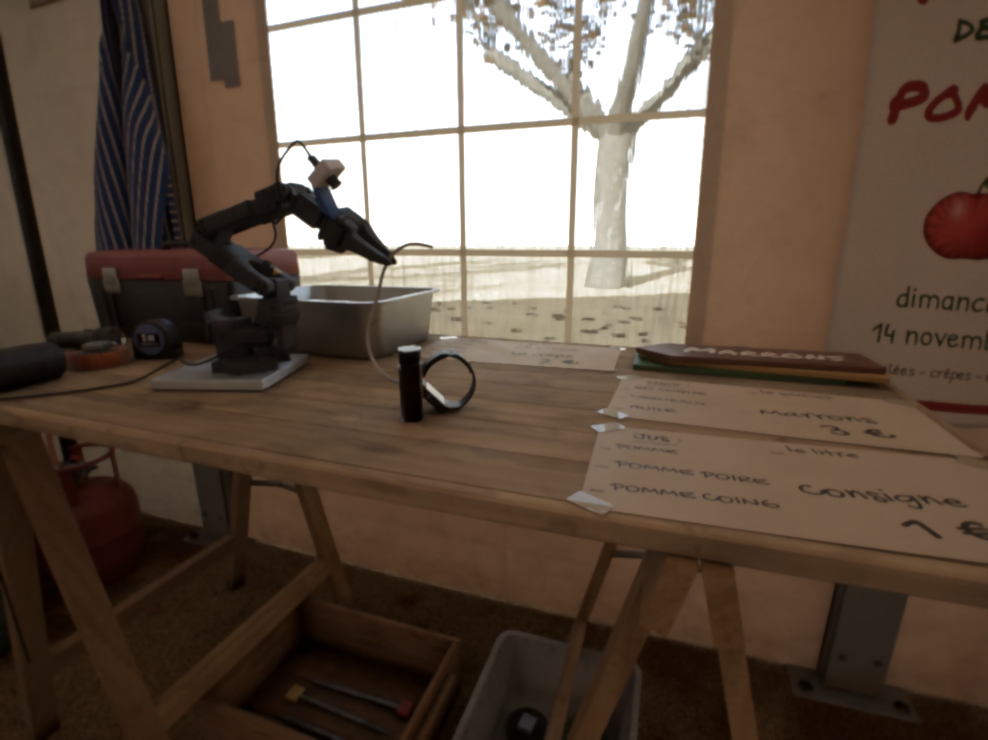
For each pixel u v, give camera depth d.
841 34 0.832
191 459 0.499
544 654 1.050
